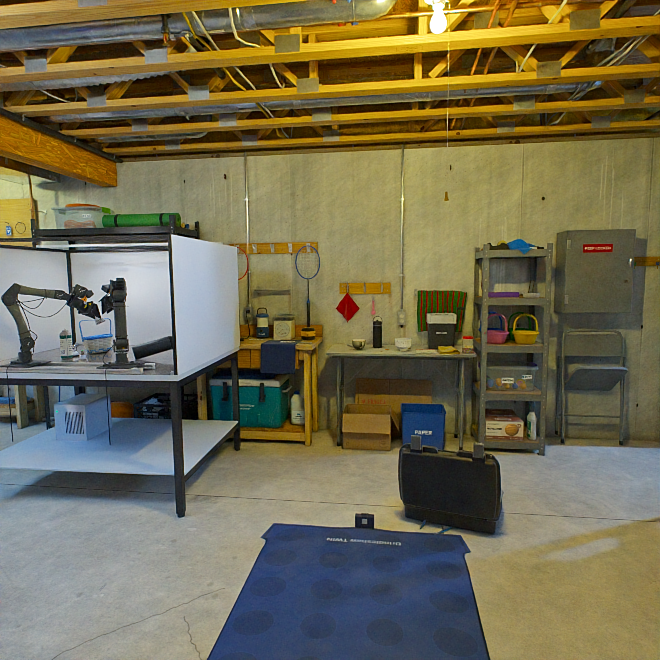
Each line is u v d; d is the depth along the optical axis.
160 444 3.057
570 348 3.615
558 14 2.030
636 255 3.572
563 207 3.606
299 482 3.007
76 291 2.784
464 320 3.801
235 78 3.217
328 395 4.027
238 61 2.265
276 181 3.889
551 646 1.662
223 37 2.700
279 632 1.715
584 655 1.622
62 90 3.392
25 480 3.078
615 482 2.961
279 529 2.445
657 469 3.151
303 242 3.895
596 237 3.382
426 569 2.080
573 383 3.631
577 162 3.558
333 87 2.646
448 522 2.449
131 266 3.560
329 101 2.896
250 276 4.008
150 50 2.275
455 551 2.233
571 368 3.727
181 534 2.412
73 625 1.786
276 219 3.924
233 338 3.376
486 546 2.278
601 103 2.904
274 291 3.993
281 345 3.533
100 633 1.744
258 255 3.978
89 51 2.818
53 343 3.455
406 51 2.181
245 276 4.014
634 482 2.959
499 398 3.416
